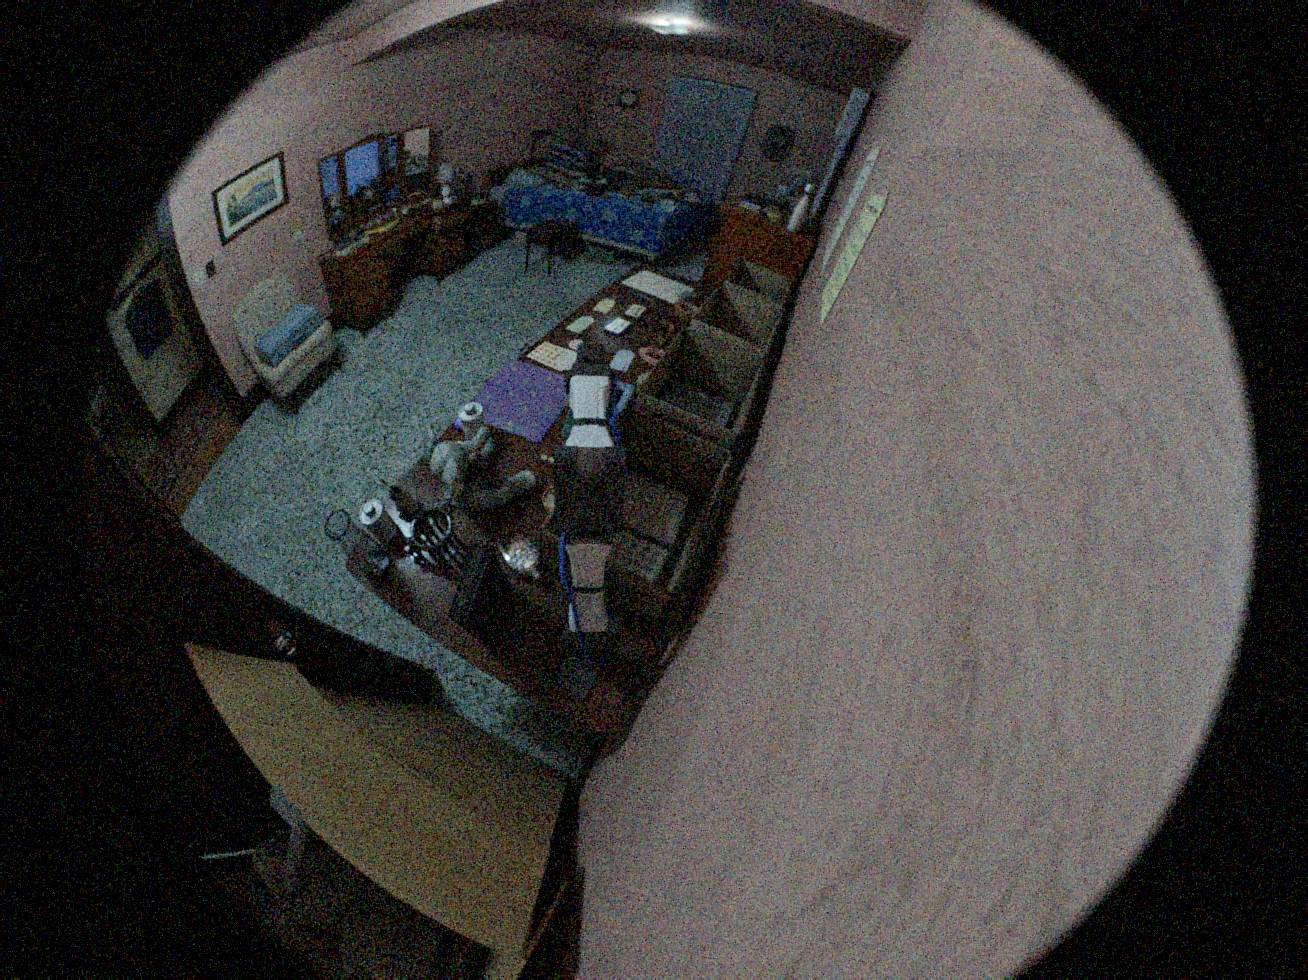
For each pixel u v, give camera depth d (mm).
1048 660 55
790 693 196
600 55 2181
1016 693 61
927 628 115
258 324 1196
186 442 1161
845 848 82
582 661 677
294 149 627
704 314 1220
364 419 1732
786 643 239
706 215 3517
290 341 1307
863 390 291
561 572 545
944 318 174
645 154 3459
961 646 93
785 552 334
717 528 904
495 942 127
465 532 812
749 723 225
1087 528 55
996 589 87
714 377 1136
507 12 691
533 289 2674
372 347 2049
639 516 892
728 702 284
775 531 398
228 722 135
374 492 1532
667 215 2622
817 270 1041
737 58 1894
